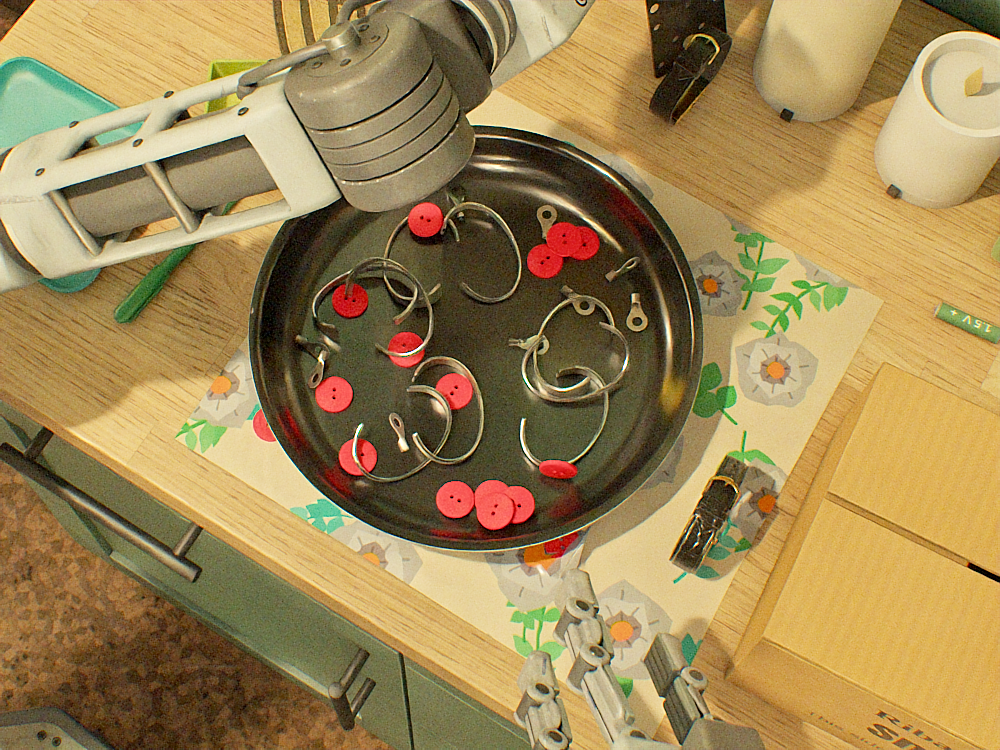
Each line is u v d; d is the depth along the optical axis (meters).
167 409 1.022
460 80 0.775
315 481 0.963
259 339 1.001
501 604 0.972
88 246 0.823
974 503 0.865
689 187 1.085
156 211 0.802
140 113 0.812
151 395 1.025
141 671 1.822
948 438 0.879
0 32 2.159
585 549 0.985
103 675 1.820
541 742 0.795
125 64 1.123
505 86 1.116
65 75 1.119
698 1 1.092
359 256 1.062
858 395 1.026
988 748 0.813
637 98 1.113
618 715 0.746
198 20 1.137
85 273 1.053
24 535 1.884
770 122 1.105
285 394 1.016
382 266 1.046
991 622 0.839
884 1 0.975
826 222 1.075
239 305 1.050
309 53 0.739
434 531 0.981
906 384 0.892
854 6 0.976
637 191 1.040
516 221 1.072
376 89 0.716
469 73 0.776
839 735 0.933
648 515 0.994
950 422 0.883
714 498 0.946
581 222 1.071
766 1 1.145
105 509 1.111
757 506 0.996
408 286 1.053
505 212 1.075
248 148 0.765
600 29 1.135
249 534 0.990
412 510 0.992
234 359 1.034
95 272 1.044
